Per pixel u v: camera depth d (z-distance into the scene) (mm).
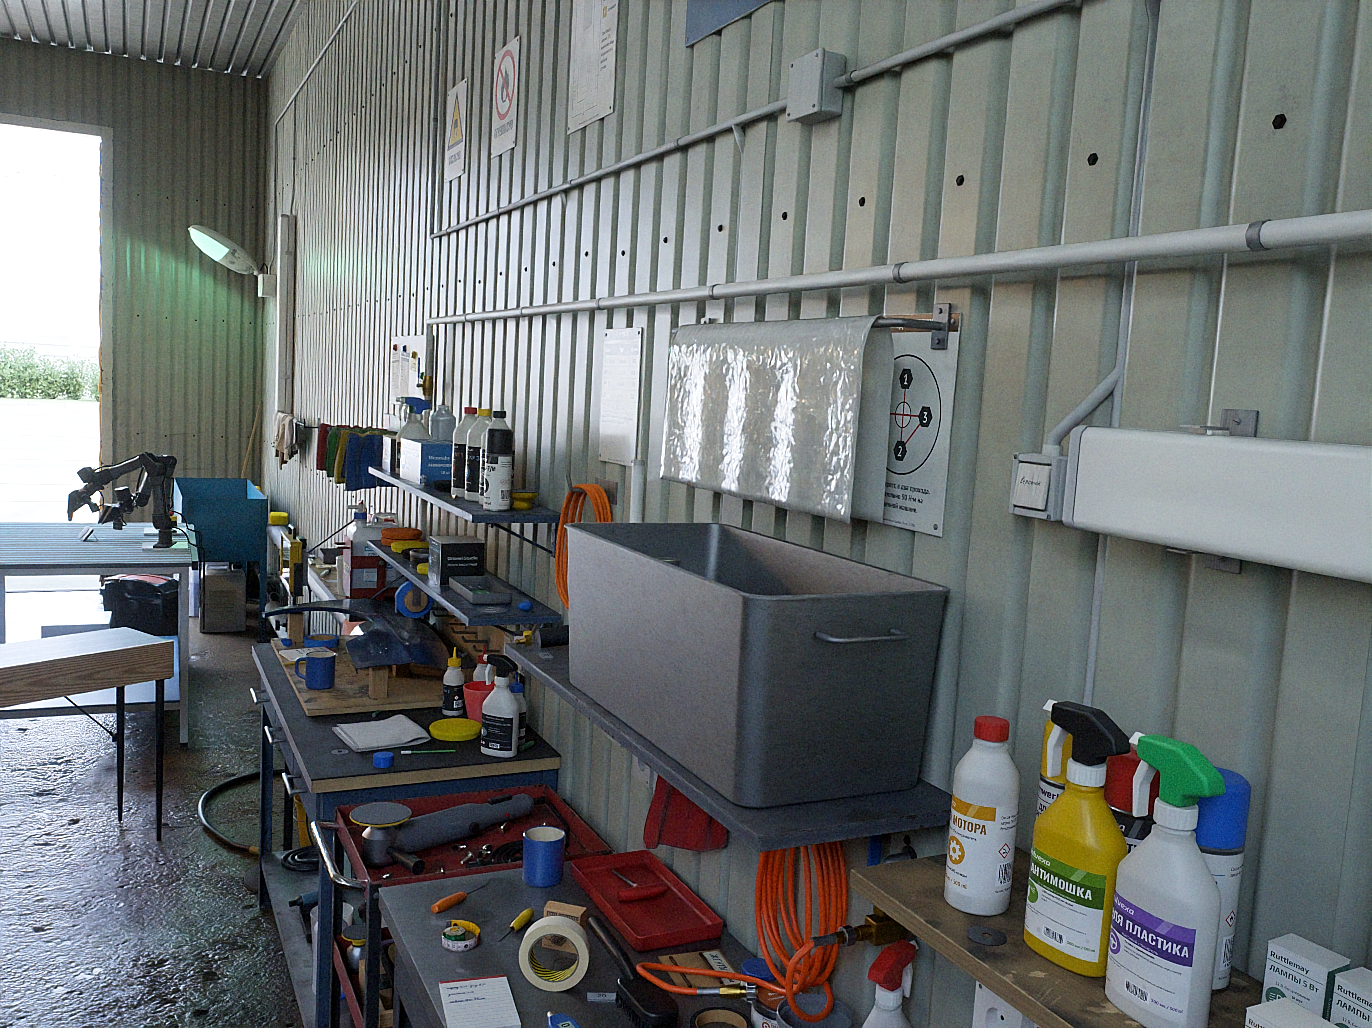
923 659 1480
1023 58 1400
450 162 3851
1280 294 1088
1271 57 1097
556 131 2916
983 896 1193
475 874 2245
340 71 5851
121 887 3965
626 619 1702
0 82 8142
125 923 3717
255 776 5063
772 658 1377
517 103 3202
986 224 1470
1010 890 1212
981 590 1466
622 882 2238
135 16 7441
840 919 1688
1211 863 1048
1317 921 1051
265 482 8919
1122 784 1132
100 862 4150
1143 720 1233
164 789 4884
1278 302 1090
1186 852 985
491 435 2786
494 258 3403
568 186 2781
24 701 3872
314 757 2741
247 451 9097
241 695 6319
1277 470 983
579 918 1950
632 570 1673
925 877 1288
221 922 3760
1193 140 1177
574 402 2795
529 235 3109
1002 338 1432
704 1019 1764
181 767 5158
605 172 2566
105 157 8474
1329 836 1041
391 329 4747
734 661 1398
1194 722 1174
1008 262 1348
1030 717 1386
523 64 3159
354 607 3763
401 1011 2189
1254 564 1112
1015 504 1339
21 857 4153
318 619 6468
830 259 1783
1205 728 1162
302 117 7104
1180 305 1191
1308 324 1074
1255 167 1112
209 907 3858
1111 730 1074
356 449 4054
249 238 8985
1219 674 1147
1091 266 1300
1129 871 1014
